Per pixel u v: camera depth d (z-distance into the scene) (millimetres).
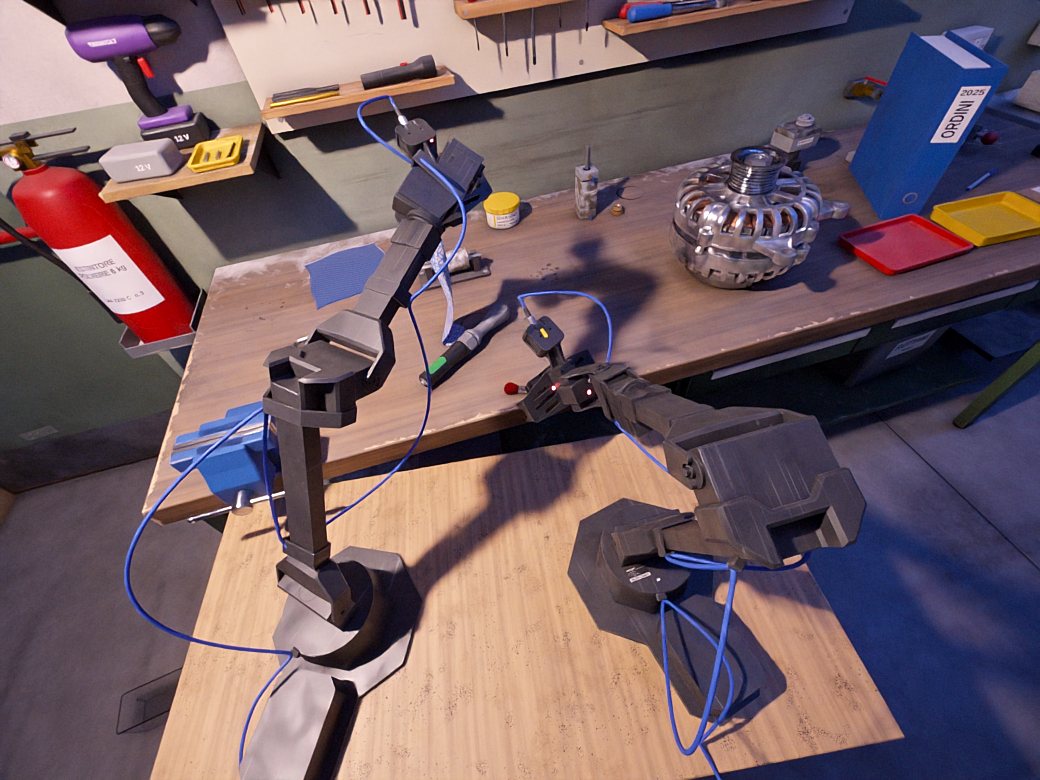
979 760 1103
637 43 1096
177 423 869
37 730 1325
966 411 1655
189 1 864
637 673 593
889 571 1398
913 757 1117
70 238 946
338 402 439
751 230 834
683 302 967
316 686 570
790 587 644
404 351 945
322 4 895
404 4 928
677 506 739
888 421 1747
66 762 1267
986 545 1422
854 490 292
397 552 730
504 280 1078
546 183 1322
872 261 983
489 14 910
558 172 1307
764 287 976
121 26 806
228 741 585
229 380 935
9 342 1437
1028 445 1630
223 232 1178
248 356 980
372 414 840
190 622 1488
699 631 572
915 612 1320
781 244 823
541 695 587
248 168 871
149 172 850
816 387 1641
